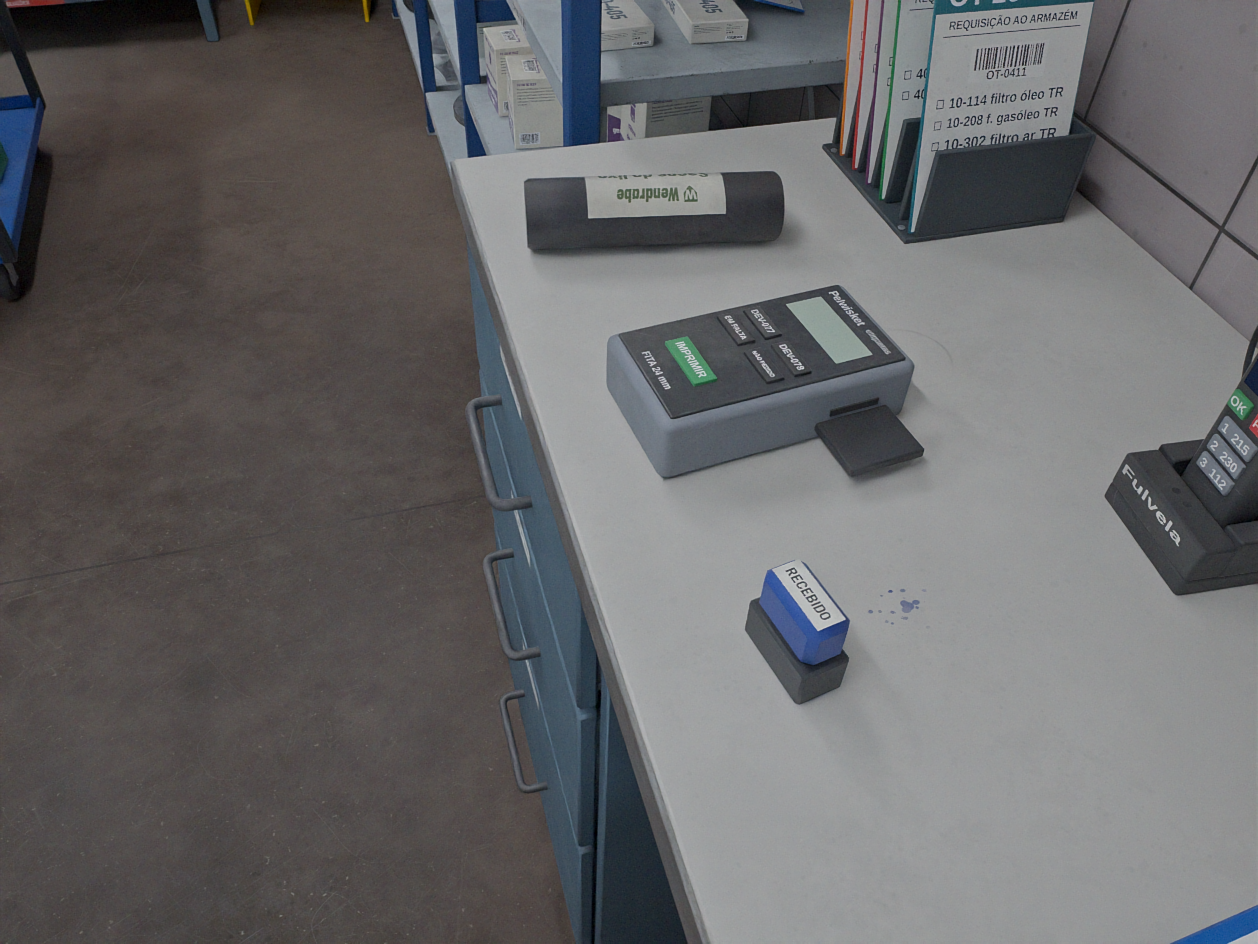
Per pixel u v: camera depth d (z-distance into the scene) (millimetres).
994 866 503
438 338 2261
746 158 1012
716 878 495
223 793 1482
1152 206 903
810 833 513
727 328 718
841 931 479
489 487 880
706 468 698
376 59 3297
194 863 1407
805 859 503
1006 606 620
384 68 3250
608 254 883
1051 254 903
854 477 695
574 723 858
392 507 1895
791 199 958
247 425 2043
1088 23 850
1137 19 881
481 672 1643
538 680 1115
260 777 1502
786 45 1190
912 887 494
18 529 1831
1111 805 528
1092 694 576
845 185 980
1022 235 924
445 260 2481
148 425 2035
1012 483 696
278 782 1497
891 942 476
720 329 720
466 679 1633
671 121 1572
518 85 1686
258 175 2749
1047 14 836
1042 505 681
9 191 2410
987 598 624
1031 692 576
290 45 3359
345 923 1356
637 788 905
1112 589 631
